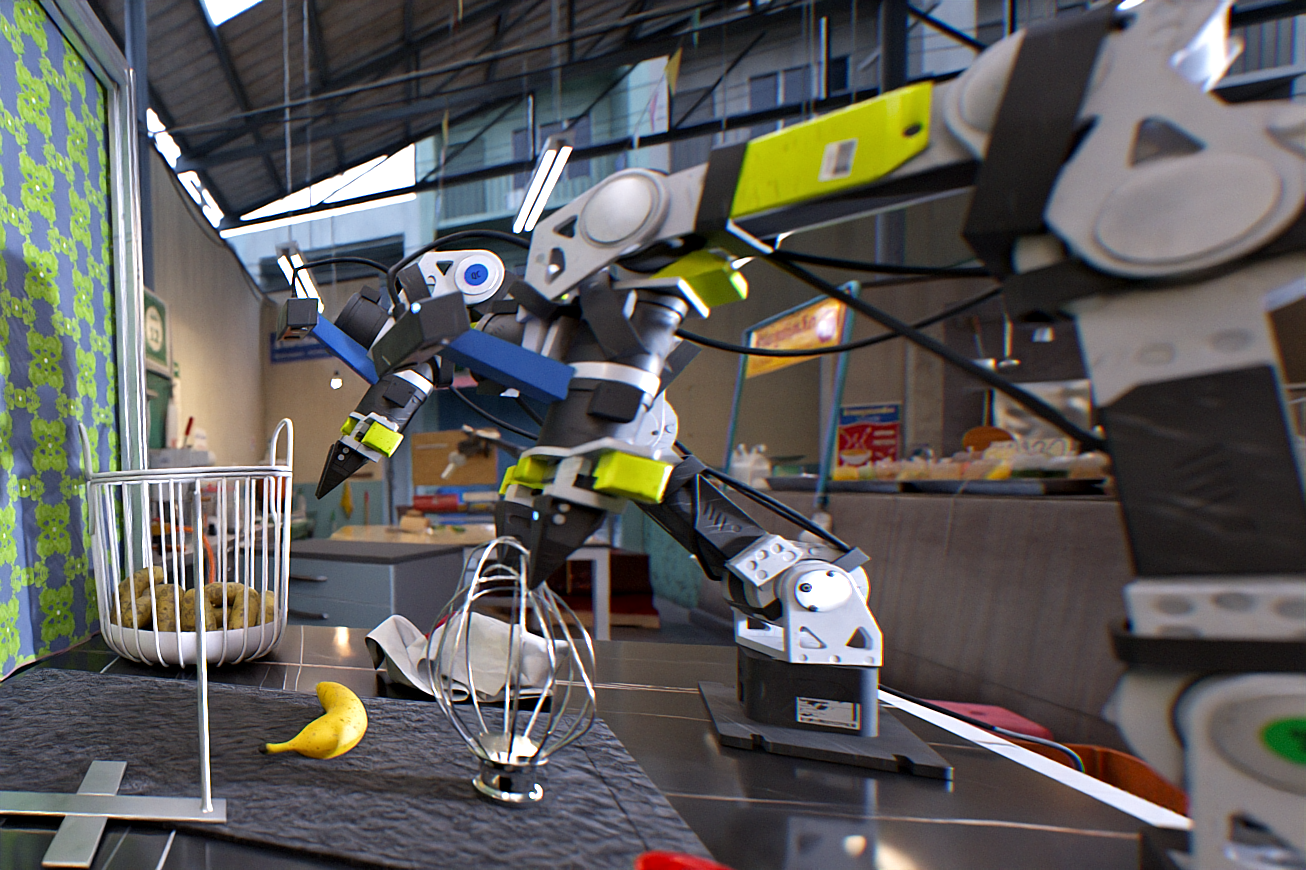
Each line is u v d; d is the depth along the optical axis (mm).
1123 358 259
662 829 411
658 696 670
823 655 540
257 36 4762
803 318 3582
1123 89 251
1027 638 2149
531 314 447
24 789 500
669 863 276
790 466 4460
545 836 408
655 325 407
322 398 6848
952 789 456
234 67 5032
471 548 3134
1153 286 260
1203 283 244
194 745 575
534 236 440
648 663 788
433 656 690
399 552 1978
